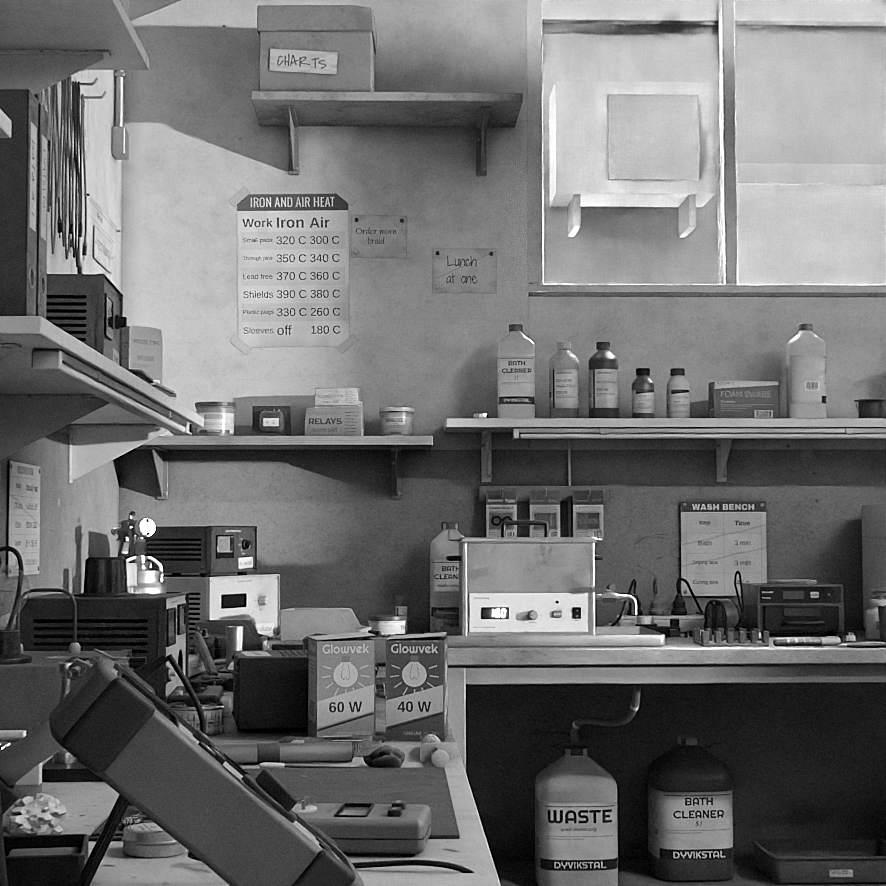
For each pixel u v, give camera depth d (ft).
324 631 10.879
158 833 3.815
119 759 2.886
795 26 25.602
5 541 9.050
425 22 13.093
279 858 2.926
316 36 12.331
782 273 25.249
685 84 24.495
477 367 12.955
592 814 11.557
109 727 2.876
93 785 4.927
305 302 12.939
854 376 13.044
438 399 12.932
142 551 10.853
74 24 7.913
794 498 12.975
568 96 24.431
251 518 12.835
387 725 5.983
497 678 10.848
